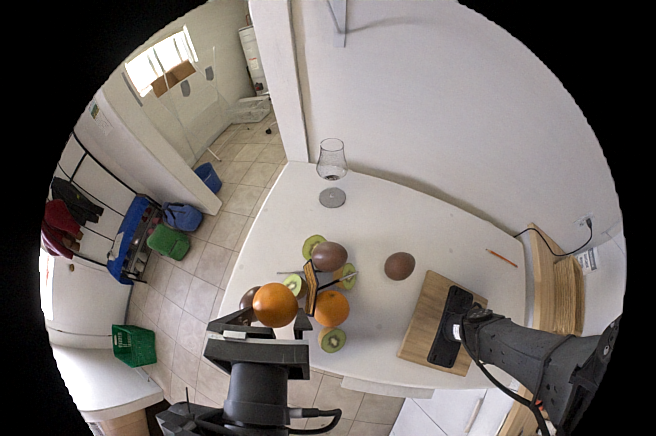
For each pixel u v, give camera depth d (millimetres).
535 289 321
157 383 920
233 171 1514
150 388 801
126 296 1075
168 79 518
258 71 1342
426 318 325
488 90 136
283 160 1531
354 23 104
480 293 349
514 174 275
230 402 93
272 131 1692
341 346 309
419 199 417
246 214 1363
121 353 783
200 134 1456
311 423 934
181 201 1251
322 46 167
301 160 533
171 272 1225
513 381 289
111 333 811
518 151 212
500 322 158
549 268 314
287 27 112
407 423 721
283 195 417
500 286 353
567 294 226
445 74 157
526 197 306
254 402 97
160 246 1000
